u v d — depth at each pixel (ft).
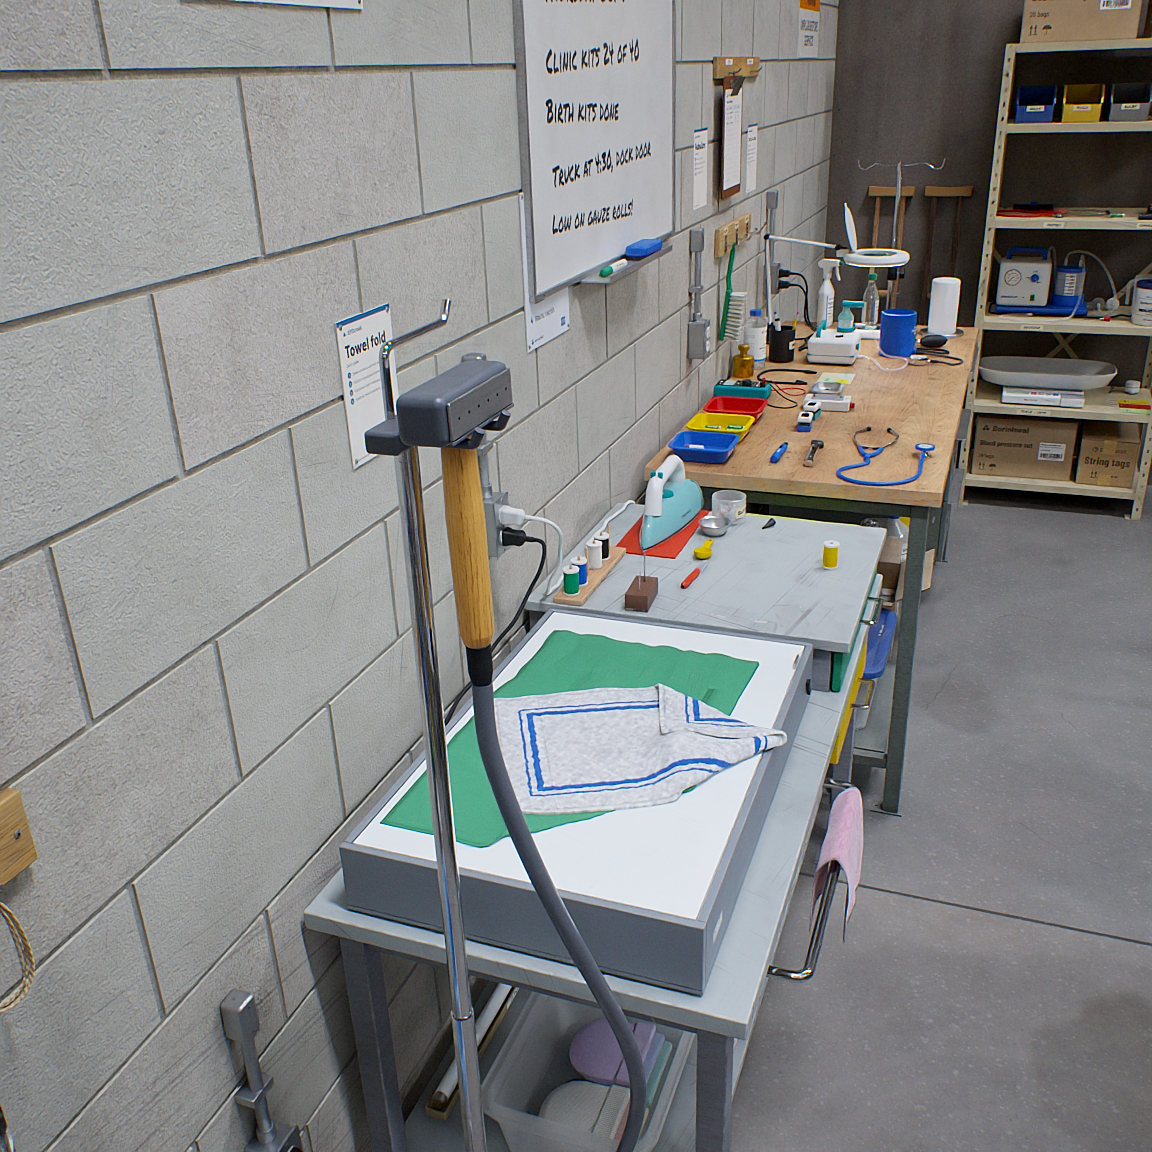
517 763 5.406
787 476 8.697
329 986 5.425
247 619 4.468
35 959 3.616
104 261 3.545
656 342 9.283
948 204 16.081
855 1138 6.700
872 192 16.241
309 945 5.205
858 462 8.944
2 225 3.174
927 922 8.357
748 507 13.731
